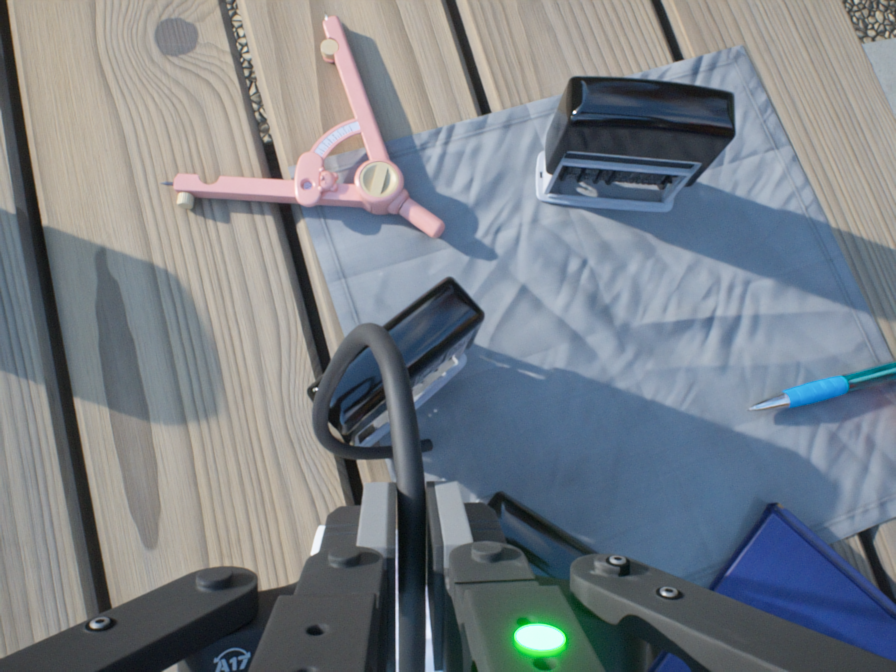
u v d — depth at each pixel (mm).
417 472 157
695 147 358
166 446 364
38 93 401
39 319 375
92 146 397
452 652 120
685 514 382
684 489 385
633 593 110
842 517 390
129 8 418
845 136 446
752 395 401
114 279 381
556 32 443
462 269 401
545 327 398
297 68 420
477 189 413
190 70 413
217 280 387
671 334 404
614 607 109
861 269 426
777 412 400
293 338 383
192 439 366
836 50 461
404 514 155
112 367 371
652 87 342
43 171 391
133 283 382
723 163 433
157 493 359
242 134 407
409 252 400
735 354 405
